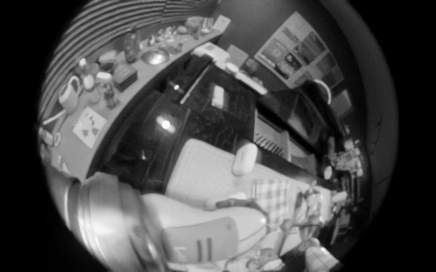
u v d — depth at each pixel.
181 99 0.315
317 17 0.721
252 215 0.056
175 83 0.290
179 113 0.206
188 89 0.344
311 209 0.158
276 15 1.117
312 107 0.362
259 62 2.045
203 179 0.172
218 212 0.053
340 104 2.238
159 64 0.612
